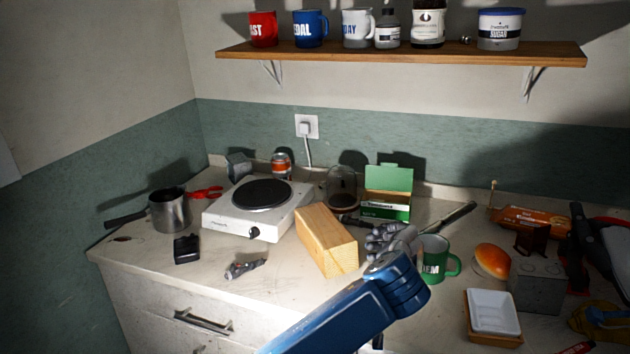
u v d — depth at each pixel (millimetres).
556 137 1088
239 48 1178
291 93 1351
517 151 1144
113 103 1193
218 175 1531
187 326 1134
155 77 1329
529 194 1183
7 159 810
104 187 1201
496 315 825
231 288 975
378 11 1131
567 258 921
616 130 1027
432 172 1272
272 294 948
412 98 1198
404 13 1107
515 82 1072
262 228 1112
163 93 1370
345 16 1035
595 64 985
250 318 1000
